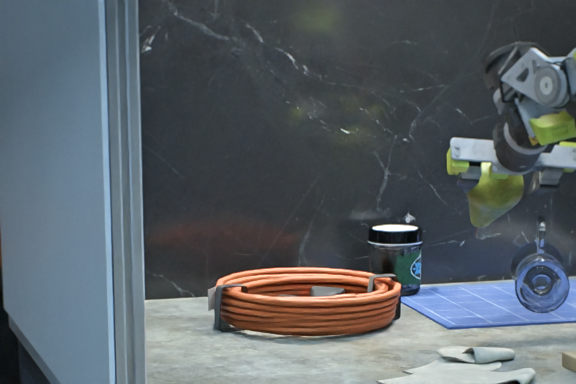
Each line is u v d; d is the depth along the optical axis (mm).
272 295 2305
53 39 1777
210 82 2361
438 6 2436
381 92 2438
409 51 2437
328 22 2393
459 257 2527
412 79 2448
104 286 1591
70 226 1754
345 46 2408
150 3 2313
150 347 2083
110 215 1569
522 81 2023
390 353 2046
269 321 2129
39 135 1917
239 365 1982
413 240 2389
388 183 2470
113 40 1536
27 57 1965
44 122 1875
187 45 2340
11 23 2073
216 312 2176
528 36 2487
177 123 2359
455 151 2110
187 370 1957
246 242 2424
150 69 2332
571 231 2573
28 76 1967
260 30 2366
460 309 2310
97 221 1603
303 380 1906
